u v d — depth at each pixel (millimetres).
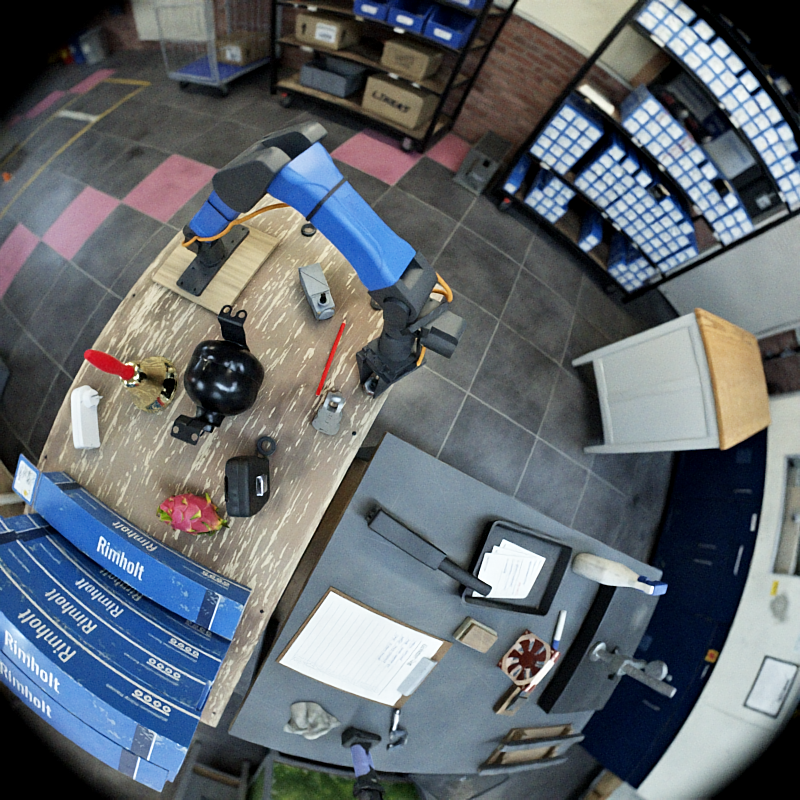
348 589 528
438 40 911
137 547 380
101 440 442
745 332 1170
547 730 560
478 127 1812
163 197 1254
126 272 1155
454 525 604
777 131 385
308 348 592
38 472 326
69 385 995
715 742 461
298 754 408
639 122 857
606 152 1117
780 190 582
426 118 1614
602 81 1043
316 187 256
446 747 497
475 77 1327
